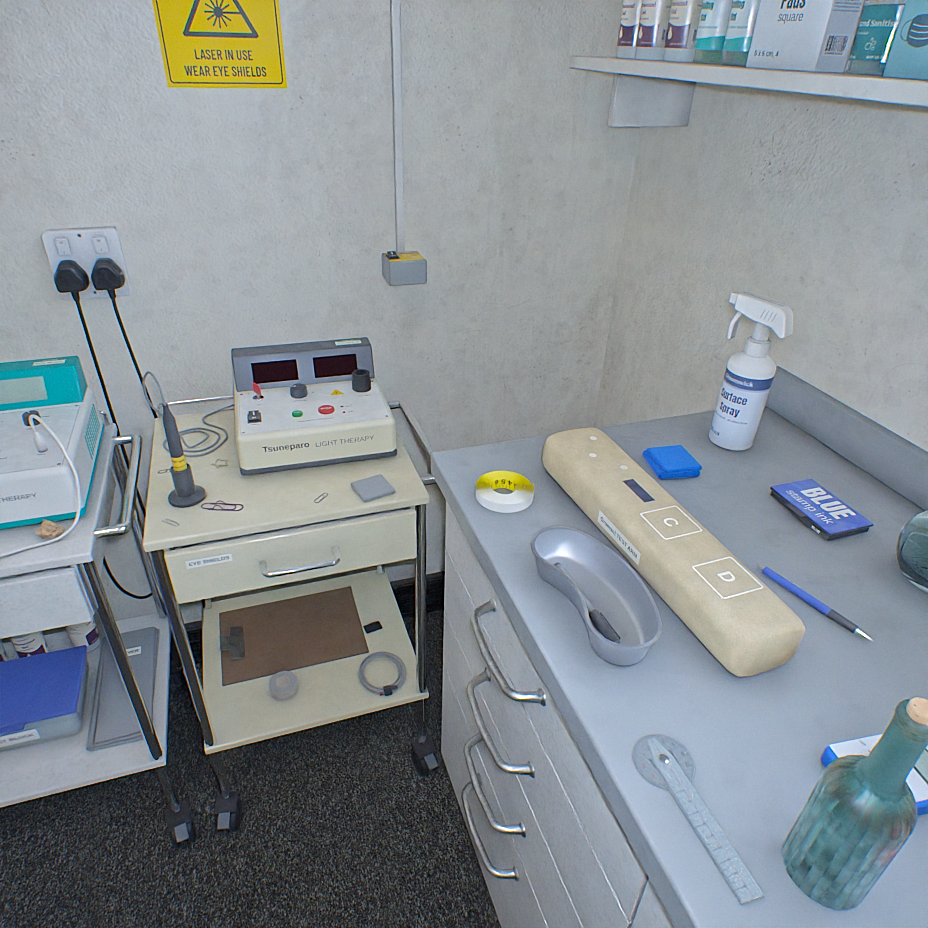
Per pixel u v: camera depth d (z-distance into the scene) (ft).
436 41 4.025
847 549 2.794
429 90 4.154
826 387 3.524
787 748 1.996
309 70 3.898
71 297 4.022
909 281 3.004
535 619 2.412
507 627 2.850
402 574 6.241
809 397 3.565
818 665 2.266
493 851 3.688
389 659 4.940
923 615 2.479
